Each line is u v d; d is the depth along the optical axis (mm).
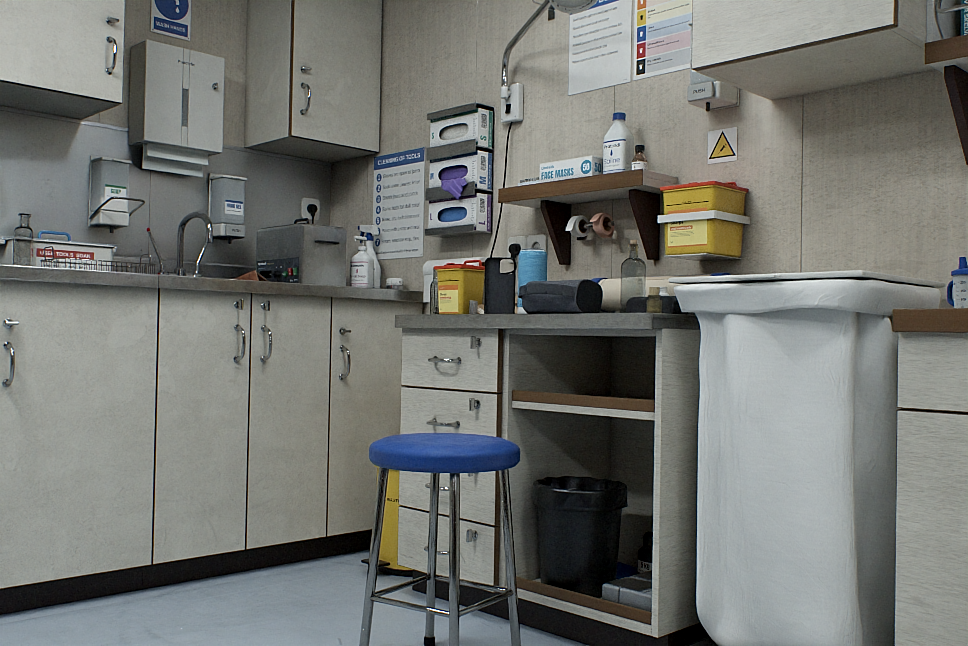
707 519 2085
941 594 1740
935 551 1749
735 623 2055
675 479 2176
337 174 3824
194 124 3294
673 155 2669
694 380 2230
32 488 2475
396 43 3573
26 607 2522
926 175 2173
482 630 2423
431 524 2268
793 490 1916
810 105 2380
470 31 3282
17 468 2449
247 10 3577
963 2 1991
